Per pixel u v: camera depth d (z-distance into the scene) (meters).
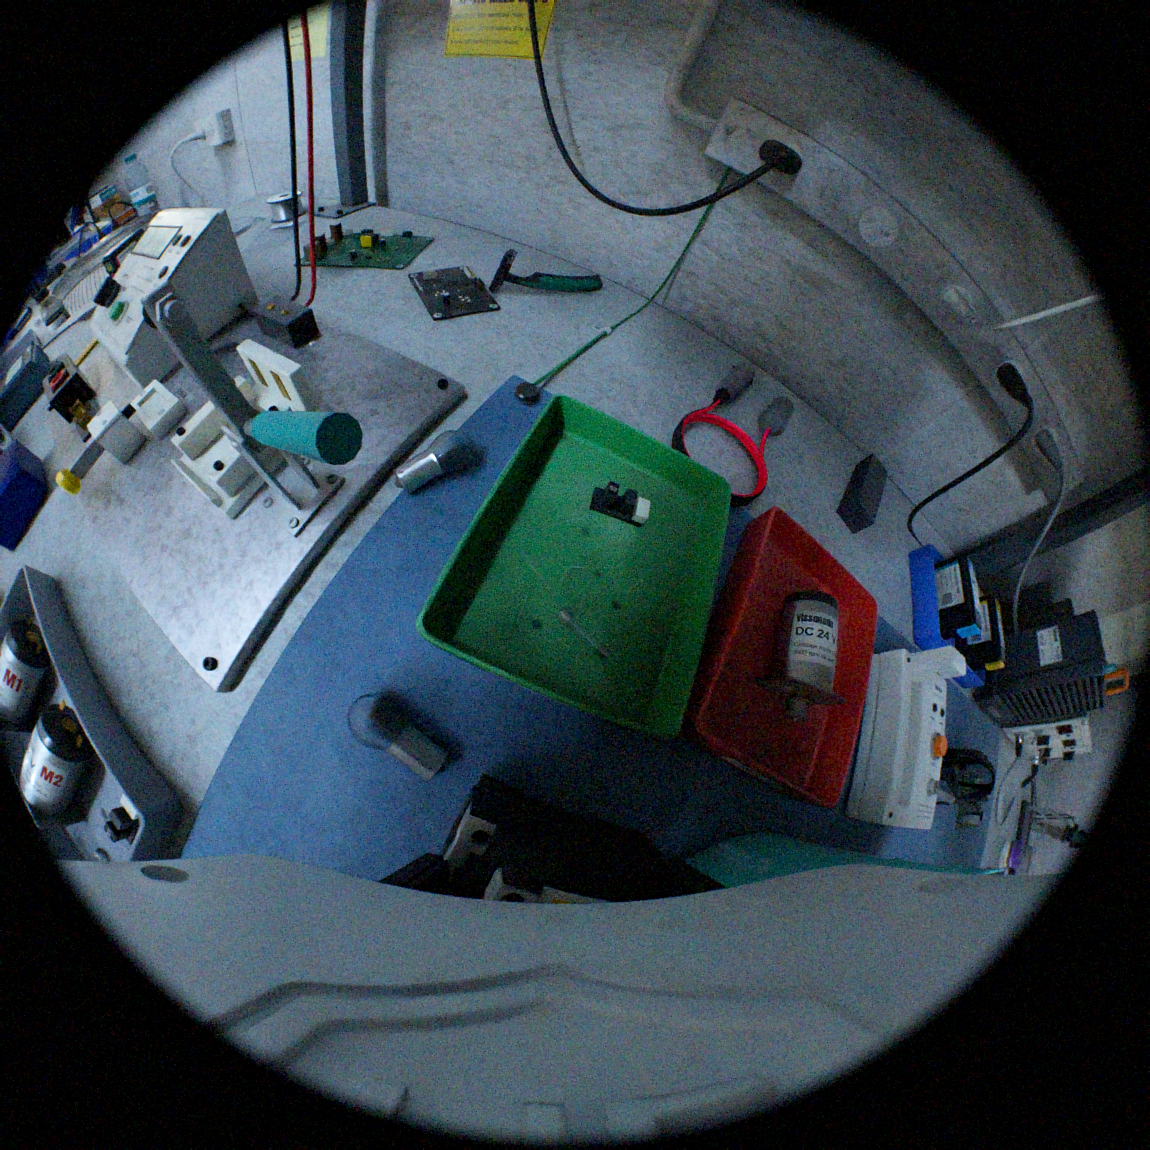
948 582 0.231
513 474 0.172
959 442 0.258
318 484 0.148
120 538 0.109
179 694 0.105
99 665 0.089
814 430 0.305
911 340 0.223
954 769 0.145
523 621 0.159
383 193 0.318
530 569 0.169
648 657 0.166
